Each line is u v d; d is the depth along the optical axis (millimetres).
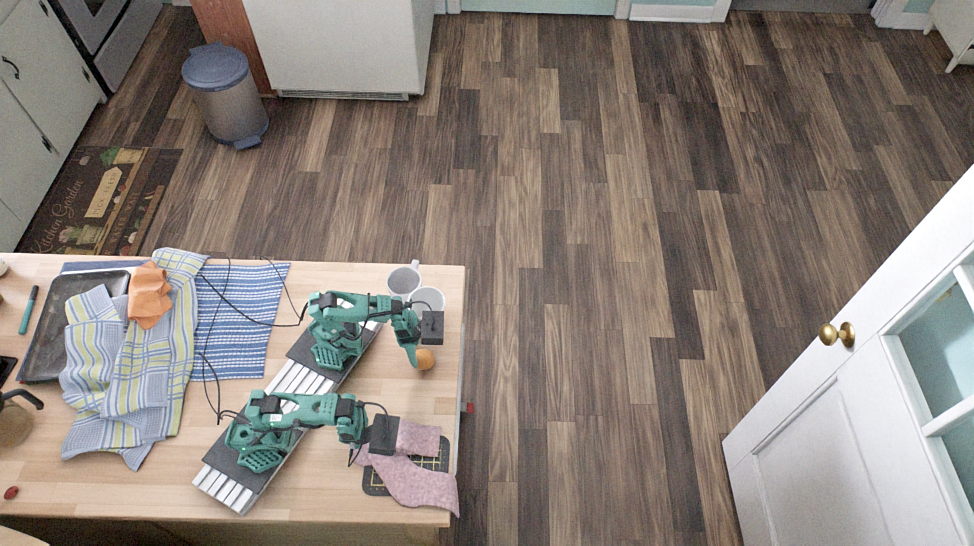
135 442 1386
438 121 3282
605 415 2394
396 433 1173
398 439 1379
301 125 3241
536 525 2164
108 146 3111
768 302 2699
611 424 2374
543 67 3550
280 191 2986
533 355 2530
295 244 2813
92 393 1418
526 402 2416
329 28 2938
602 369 2502
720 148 3219
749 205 3006
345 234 2851
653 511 2199
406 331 1344
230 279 1642
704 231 2910
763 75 3556
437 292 1517
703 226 2927
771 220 2957
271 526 1473
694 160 3166
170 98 3332
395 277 1574
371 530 1488
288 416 1140
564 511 2192
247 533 1539
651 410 2410
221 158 3097
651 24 3803
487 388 2445
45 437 1398
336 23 2916
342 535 1538
